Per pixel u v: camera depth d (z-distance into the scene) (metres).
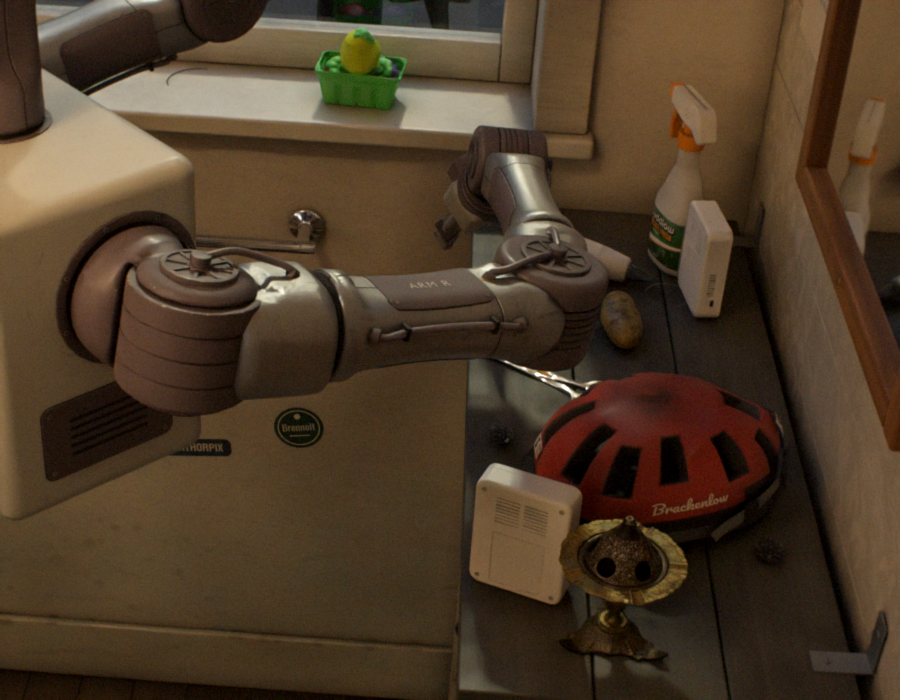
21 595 2.541
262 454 2.364
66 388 1.192
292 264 1.183
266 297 1.129
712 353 1.806
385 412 2.314
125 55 1.488
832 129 1.618
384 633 2.558
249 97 2.078
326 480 2.387
